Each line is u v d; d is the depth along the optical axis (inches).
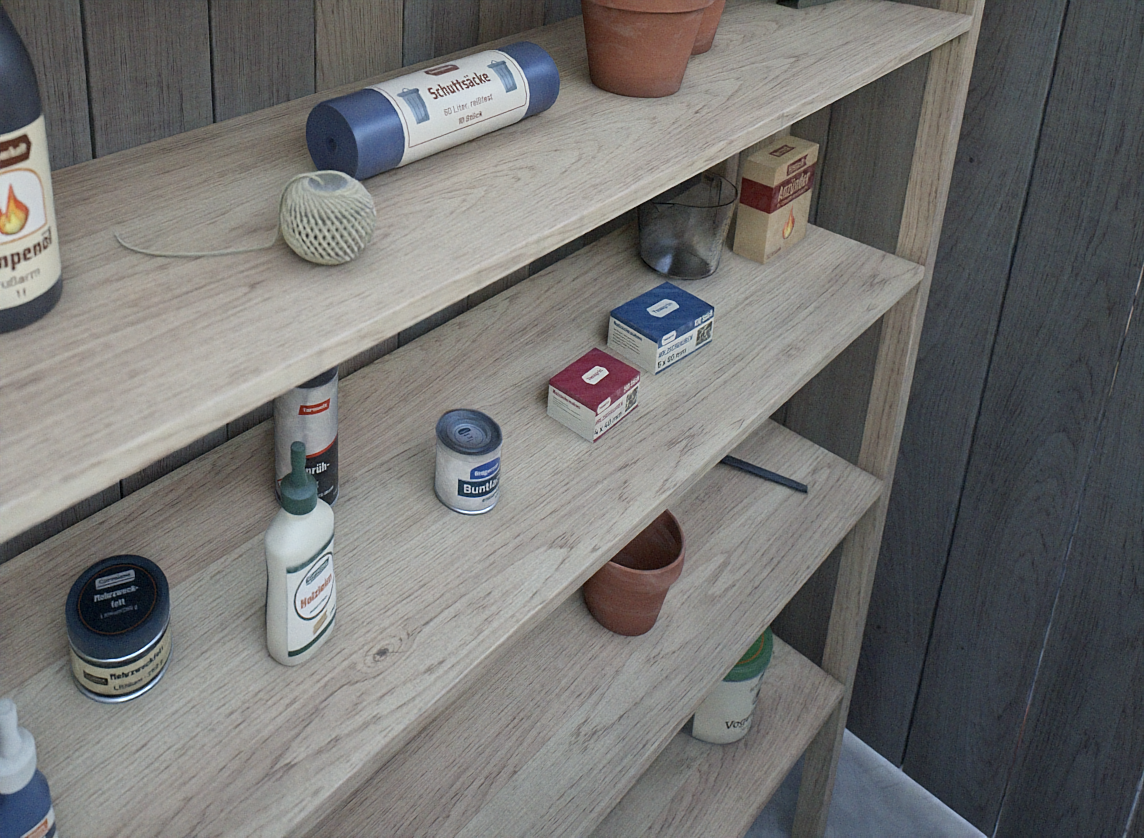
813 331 45.67
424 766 40.06
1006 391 58.30
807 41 43.60
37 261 22.50
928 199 50.48
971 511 61.21
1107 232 52.73
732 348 44.49
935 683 65.12
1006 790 67.72
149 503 35.86
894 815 66.54
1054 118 53.81
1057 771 59.75
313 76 39.84
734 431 39.08
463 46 45.65
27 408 19.82
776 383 41.98
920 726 66.53
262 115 35.80
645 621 45.30
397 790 39.15
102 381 20.64
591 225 28.18
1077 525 56.46
